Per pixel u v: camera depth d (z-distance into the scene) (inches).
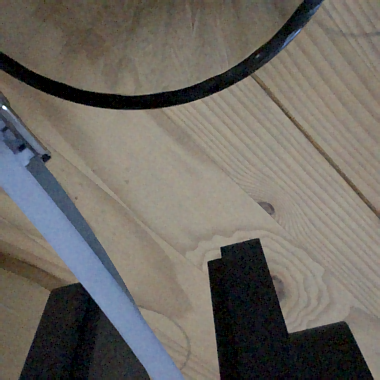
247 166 8.10
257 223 8.73
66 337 2.20
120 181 8.30
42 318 2.38
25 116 7.68
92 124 7.74
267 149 7.93
